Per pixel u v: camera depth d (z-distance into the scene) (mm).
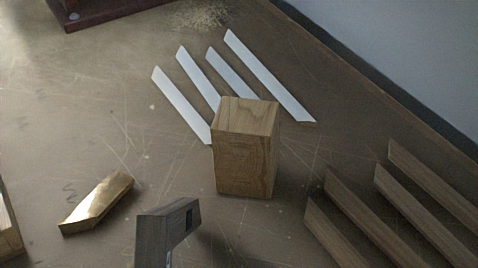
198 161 690
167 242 428
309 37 898
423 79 819
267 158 588
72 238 606
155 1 976
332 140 712
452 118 797
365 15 883
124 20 956
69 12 932
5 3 1014
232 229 609
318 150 699
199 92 796
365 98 775
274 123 580
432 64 790
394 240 573
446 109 800
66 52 884
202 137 713
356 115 748
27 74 842
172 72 836
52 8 957
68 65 857
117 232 610
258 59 855
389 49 862
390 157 668
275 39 896
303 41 889
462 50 730
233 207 633
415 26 791
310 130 728
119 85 815
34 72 846
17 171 686
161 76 810
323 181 659
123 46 893
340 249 566
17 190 662
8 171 687
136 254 418
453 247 564
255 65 826
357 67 958
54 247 597
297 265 572
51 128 746
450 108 792
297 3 1052
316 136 719
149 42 900
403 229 603
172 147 711
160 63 854
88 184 666
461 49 730
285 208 629
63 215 631
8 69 854
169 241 435
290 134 723
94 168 686
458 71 750
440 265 567
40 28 942
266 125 576
